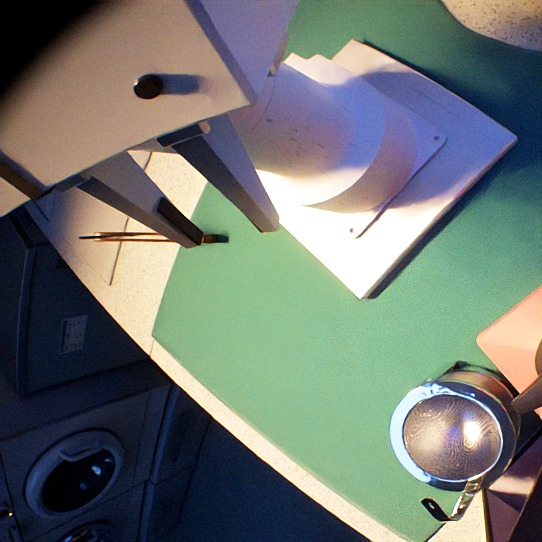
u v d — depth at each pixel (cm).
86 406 107.1
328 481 46.4
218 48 5.2
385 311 39.5
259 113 18.8
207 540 207.4
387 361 40.5
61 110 5.5
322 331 42.4
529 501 24.8
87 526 133.8
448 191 33.5
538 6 27.0
